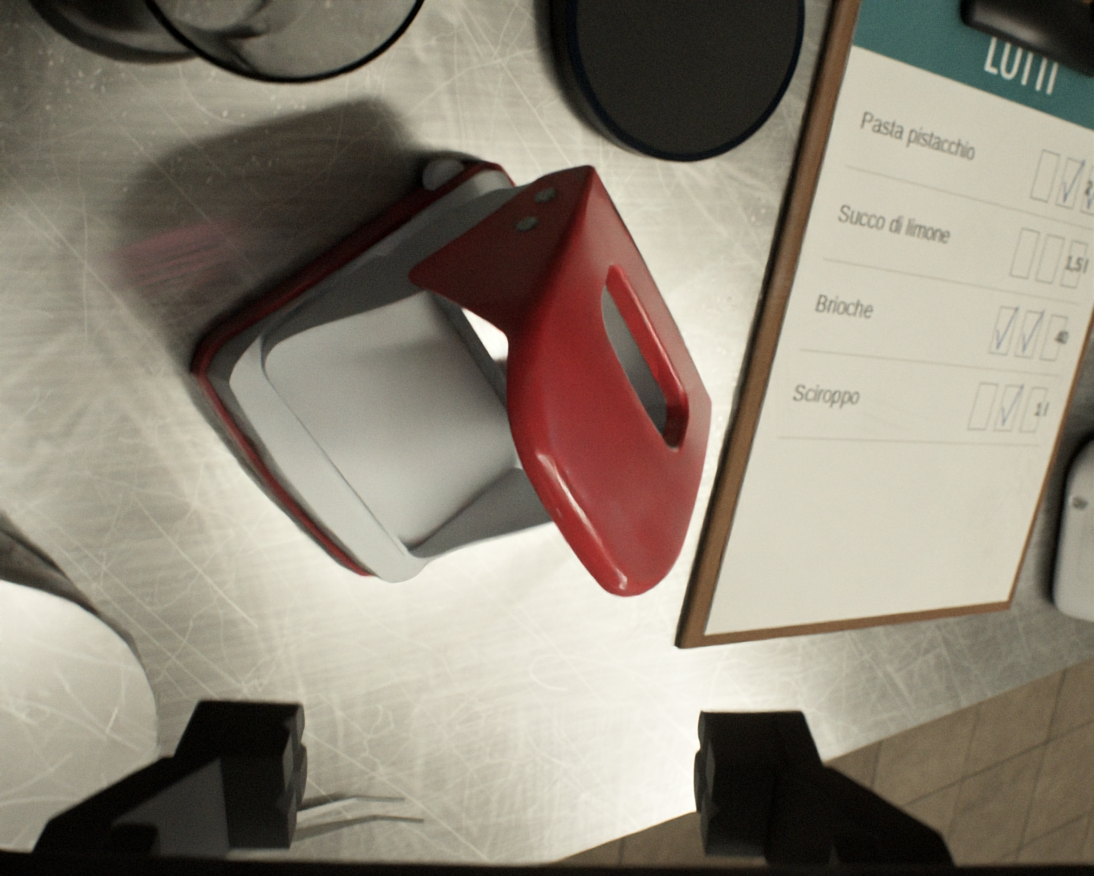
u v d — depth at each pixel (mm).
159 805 163
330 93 348
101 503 342
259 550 376
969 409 567
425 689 430
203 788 170
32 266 314
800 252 473
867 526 546
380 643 413
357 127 356
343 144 355
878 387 523
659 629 492
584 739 484
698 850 2085
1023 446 604
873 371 518
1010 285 560
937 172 507
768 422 488
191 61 323
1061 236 574
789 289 476
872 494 541
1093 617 658
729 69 421
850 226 485
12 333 315
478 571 429
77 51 305
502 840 473
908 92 484
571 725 477
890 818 161
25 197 308
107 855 140
